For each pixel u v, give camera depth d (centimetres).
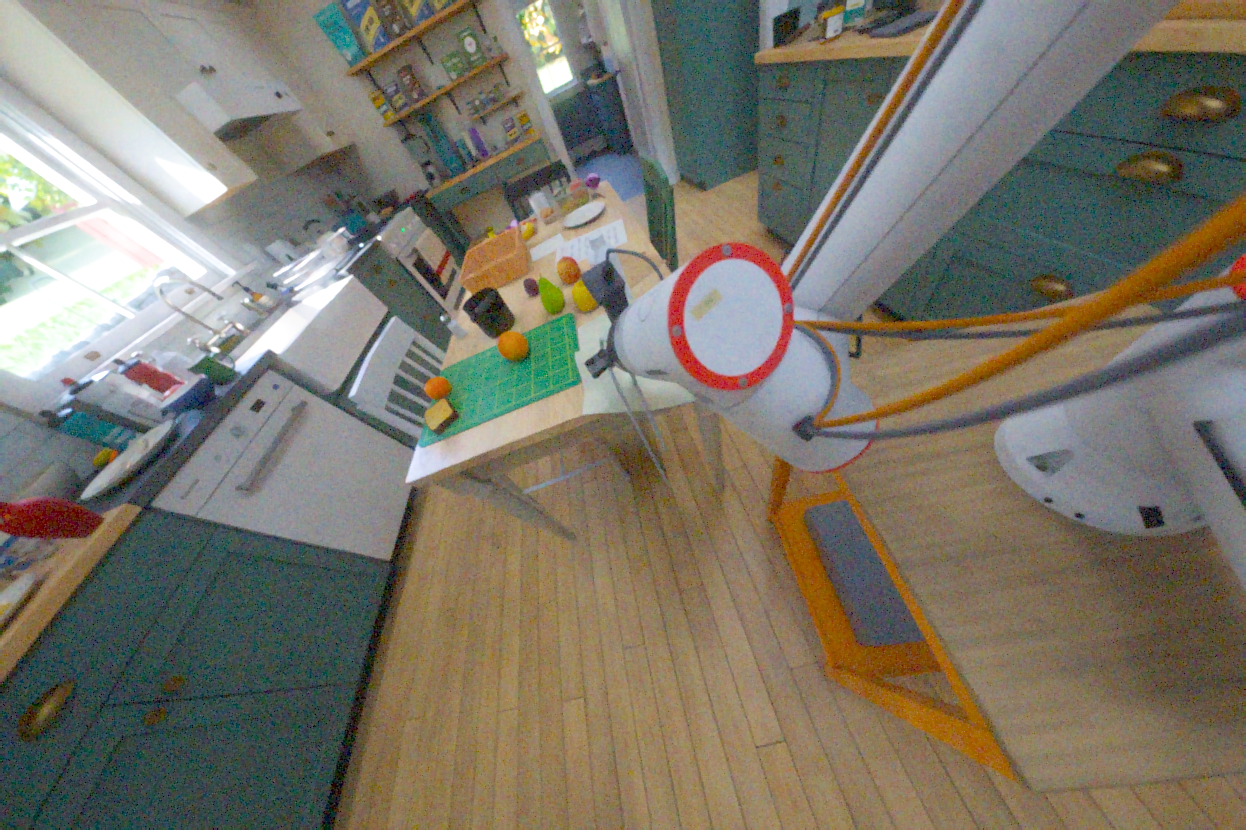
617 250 26.9
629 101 326.5
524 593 117.2
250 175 159.6
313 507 113.9
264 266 180.1
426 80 236.2
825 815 65.2
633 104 312.0
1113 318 36.9
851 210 18.1
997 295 88.4
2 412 87.9
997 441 33.2
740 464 119.2
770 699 79.8
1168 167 52.1
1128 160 56.4
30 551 67.4
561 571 117.5
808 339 21.7
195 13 156.8
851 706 73.5
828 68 112.0
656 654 92.6
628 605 103.1
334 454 128.0
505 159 258.5
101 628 64.8
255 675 84.7
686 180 318.3
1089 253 67.2
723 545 104.4
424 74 233.6
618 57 305.1
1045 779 20.6
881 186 16.4
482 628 114.5
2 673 51.7
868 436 12.3
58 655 58.8
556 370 70.0
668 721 82.8
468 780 88.9
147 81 127.7
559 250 114.7
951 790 61.7
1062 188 67.6
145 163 132.7
